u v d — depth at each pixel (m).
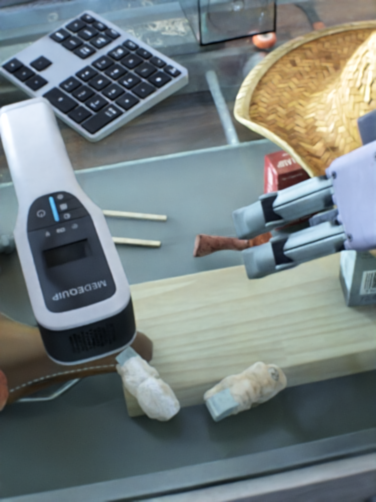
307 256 0.489
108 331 0.547
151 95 0.735
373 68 0.626
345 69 0.681
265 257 0.520
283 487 0.519
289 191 0.494
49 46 0.792
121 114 0.723
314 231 0.481
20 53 0.790
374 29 0.793
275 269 0.520
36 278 0.550
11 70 0.772
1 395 0.543
